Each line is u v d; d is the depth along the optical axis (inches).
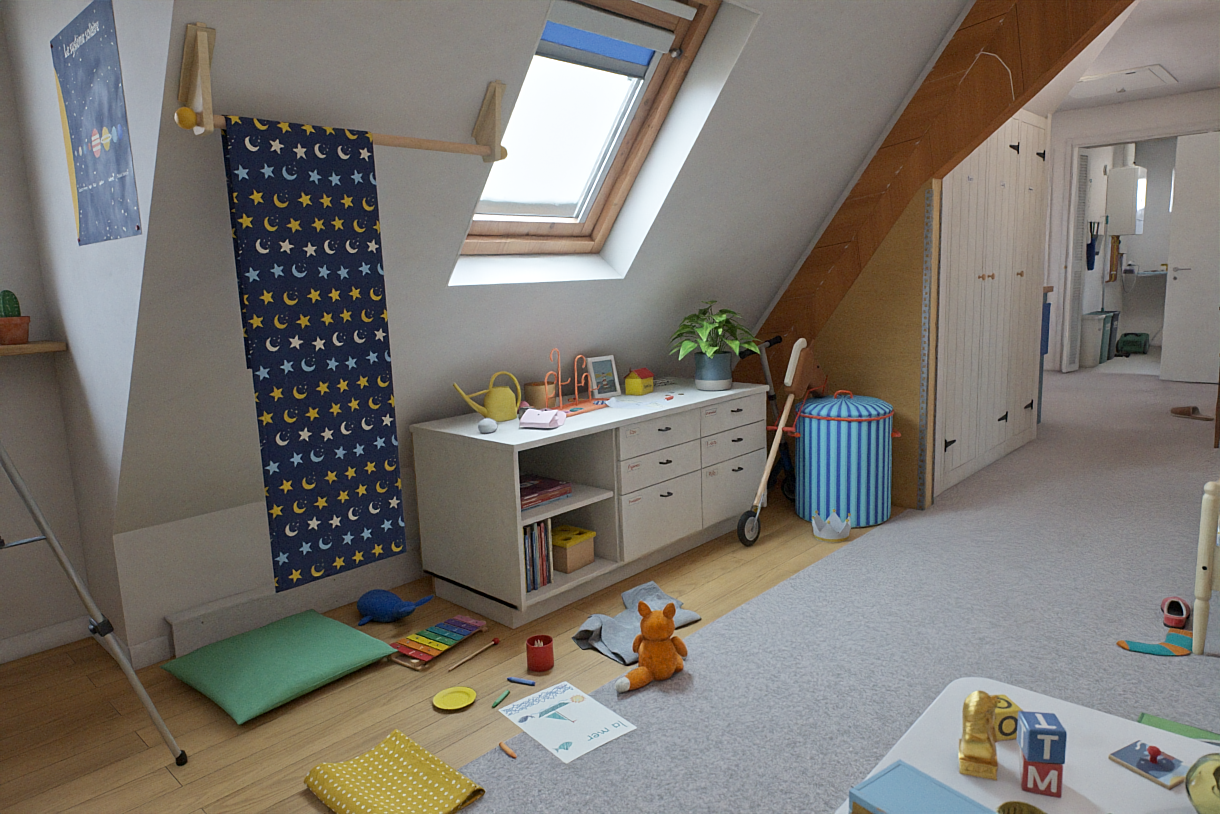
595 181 109.48
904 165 130.45
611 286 114.67
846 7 103.74
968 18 120.70
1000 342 164.51
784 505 142.73
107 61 66.42
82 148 74.59
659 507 111.56
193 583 93.85
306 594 101.48
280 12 60.40
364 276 69.86
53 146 81.43
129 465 81.85
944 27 122.60
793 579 108.71
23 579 93.63
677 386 131.30
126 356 74.53
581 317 115.39
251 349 63.19
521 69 78.12
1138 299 373.03
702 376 124.72
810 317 146.13
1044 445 181.23
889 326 136.22
